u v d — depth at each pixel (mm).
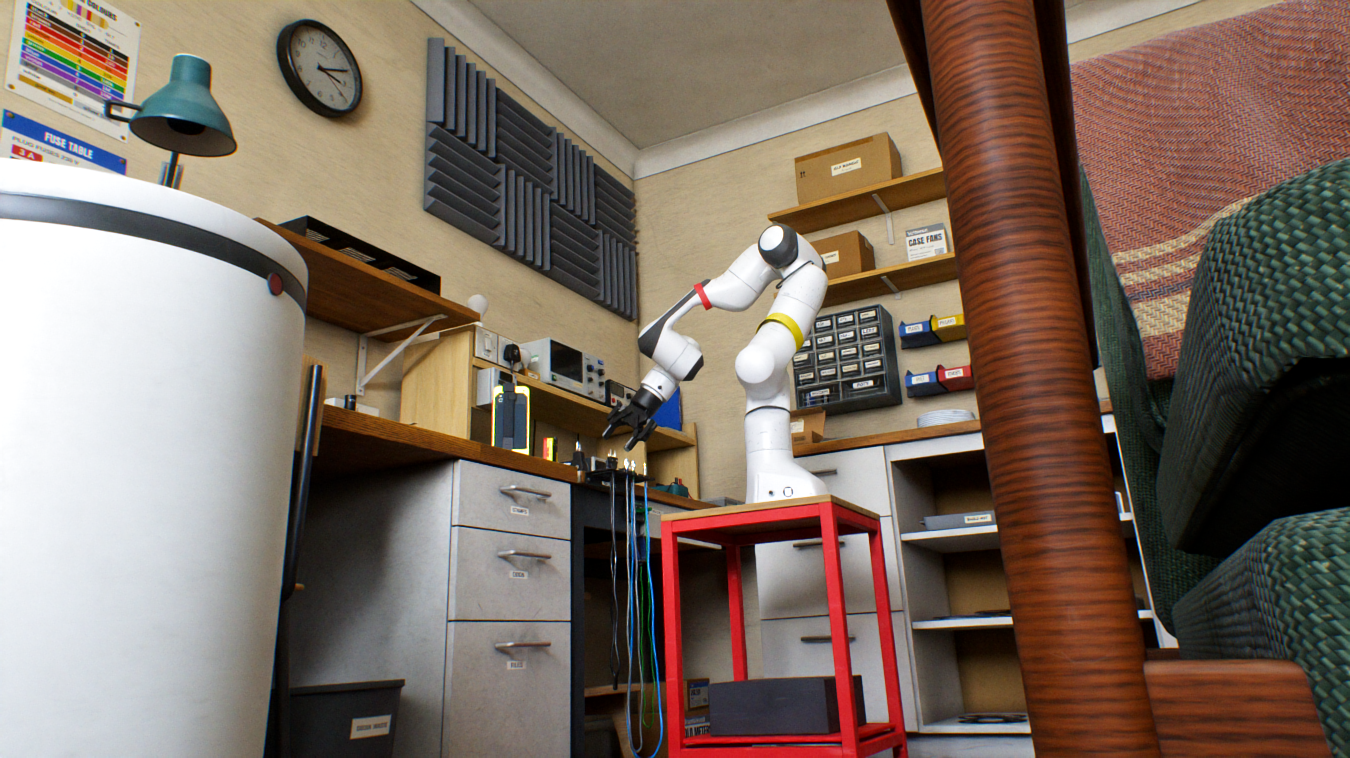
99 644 684
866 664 2650
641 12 3237
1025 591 294
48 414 703
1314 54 928
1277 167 886
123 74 2104
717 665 3432
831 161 3502
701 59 3500
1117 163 970
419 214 2859
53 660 668
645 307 3970
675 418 3683
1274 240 277
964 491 3160
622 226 3901
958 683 2997
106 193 763
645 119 3859
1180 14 3269
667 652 2006
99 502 704
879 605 2187
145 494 725
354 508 1965
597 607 3319
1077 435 300
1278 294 275
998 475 309
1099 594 283
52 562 680
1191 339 359
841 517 1987
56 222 742
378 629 1856
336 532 1970
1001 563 3054
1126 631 282
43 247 733
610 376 3679
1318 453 332
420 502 1890
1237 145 902
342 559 1944
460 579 1815
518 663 1923
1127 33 3333
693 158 4040
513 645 1860
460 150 3056
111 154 2042
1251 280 283
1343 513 274
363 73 2762
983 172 336
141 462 728
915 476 3016
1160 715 277
